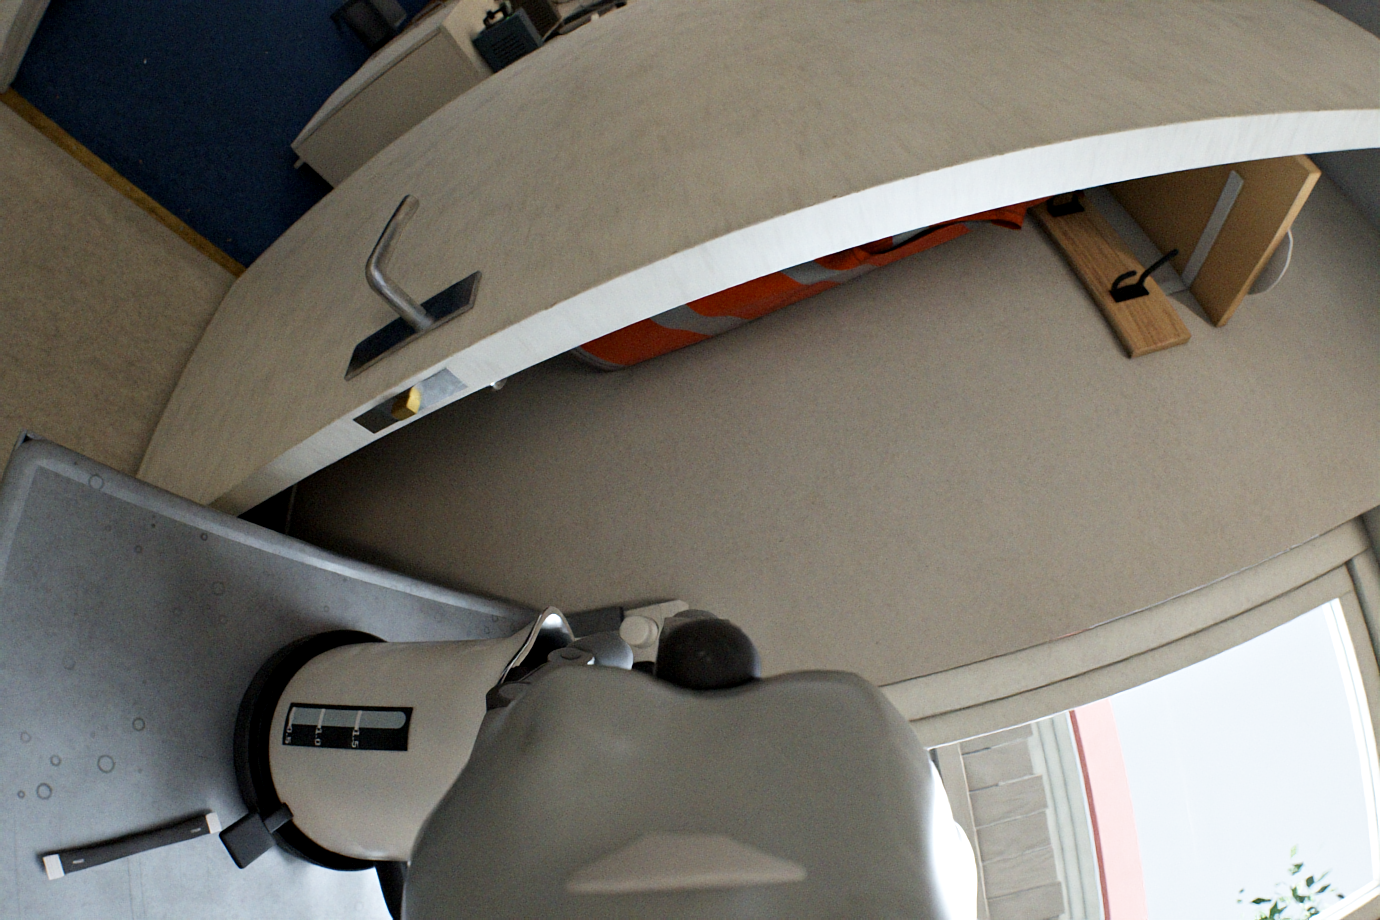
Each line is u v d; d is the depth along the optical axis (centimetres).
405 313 34.8
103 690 16.8
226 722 23.6
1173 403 48.2
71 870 10.9
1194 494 44.1
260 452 41.0
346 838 22.4
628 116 40.7
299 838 24.0
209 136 92.4
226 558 27.1
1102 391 52.3
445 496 84.4
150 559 21.8
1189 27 22.5
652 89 42.3
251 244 108.1
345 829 22.0
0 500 13.2
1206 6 23.1
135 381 74.6
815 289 66.8
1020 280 61.2
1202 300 49.0
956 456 56.7
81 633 16.5
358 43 155.2
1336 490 35.8
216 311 96.7
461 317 34.3
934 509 55.5
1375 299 37.3
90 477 18.7
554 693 5.8
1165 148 21.1
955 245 66.8
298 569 32.6
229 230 100.9
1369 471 33.9
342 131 118.3
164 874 15.8
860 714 5.6
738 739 5.3
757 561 60.9
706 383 73.0
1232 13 21.7
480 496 81.1
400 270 44.2
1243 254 38.7
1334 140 16.8
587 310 31.1
